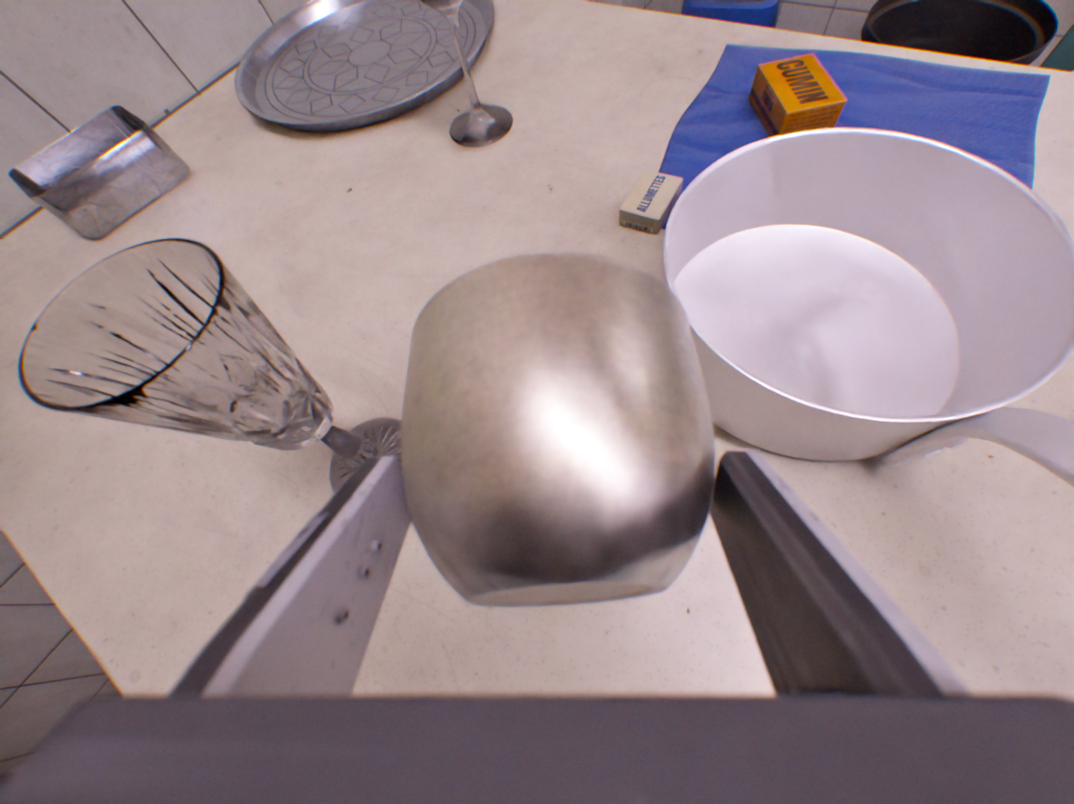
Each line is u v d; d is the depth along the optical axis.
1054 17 0.900
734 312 0.302
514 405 0.076
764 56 0.432
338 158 0.456
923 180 0.263
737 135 0.388
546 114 0.441
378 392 0.319
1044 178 0.323
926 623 0.215
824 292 0.299
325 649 0.069
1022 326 0.225
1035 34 0.929
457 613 0.246
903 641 0.052
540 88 0.462
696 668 0.220
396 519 0.100
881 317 0.285
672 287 0.230
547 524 0.072
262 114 0.480
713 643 0.223
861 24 1.221
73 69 0.467
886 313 0.286
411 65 0.512
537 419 0.074
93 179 0.420
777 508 0.077
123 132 0.475
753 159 0.275
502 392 0.077
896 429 0.198
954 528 0.231
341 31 0.575
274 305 0.373
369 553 0.086
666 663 0.222
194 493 0.303
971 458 0.245
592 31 0.498
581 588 0.088
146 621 0.268
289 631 0.061
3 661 0.667
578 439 0.073
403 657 0.240
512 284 0.089
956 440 0.197
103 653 0.263
